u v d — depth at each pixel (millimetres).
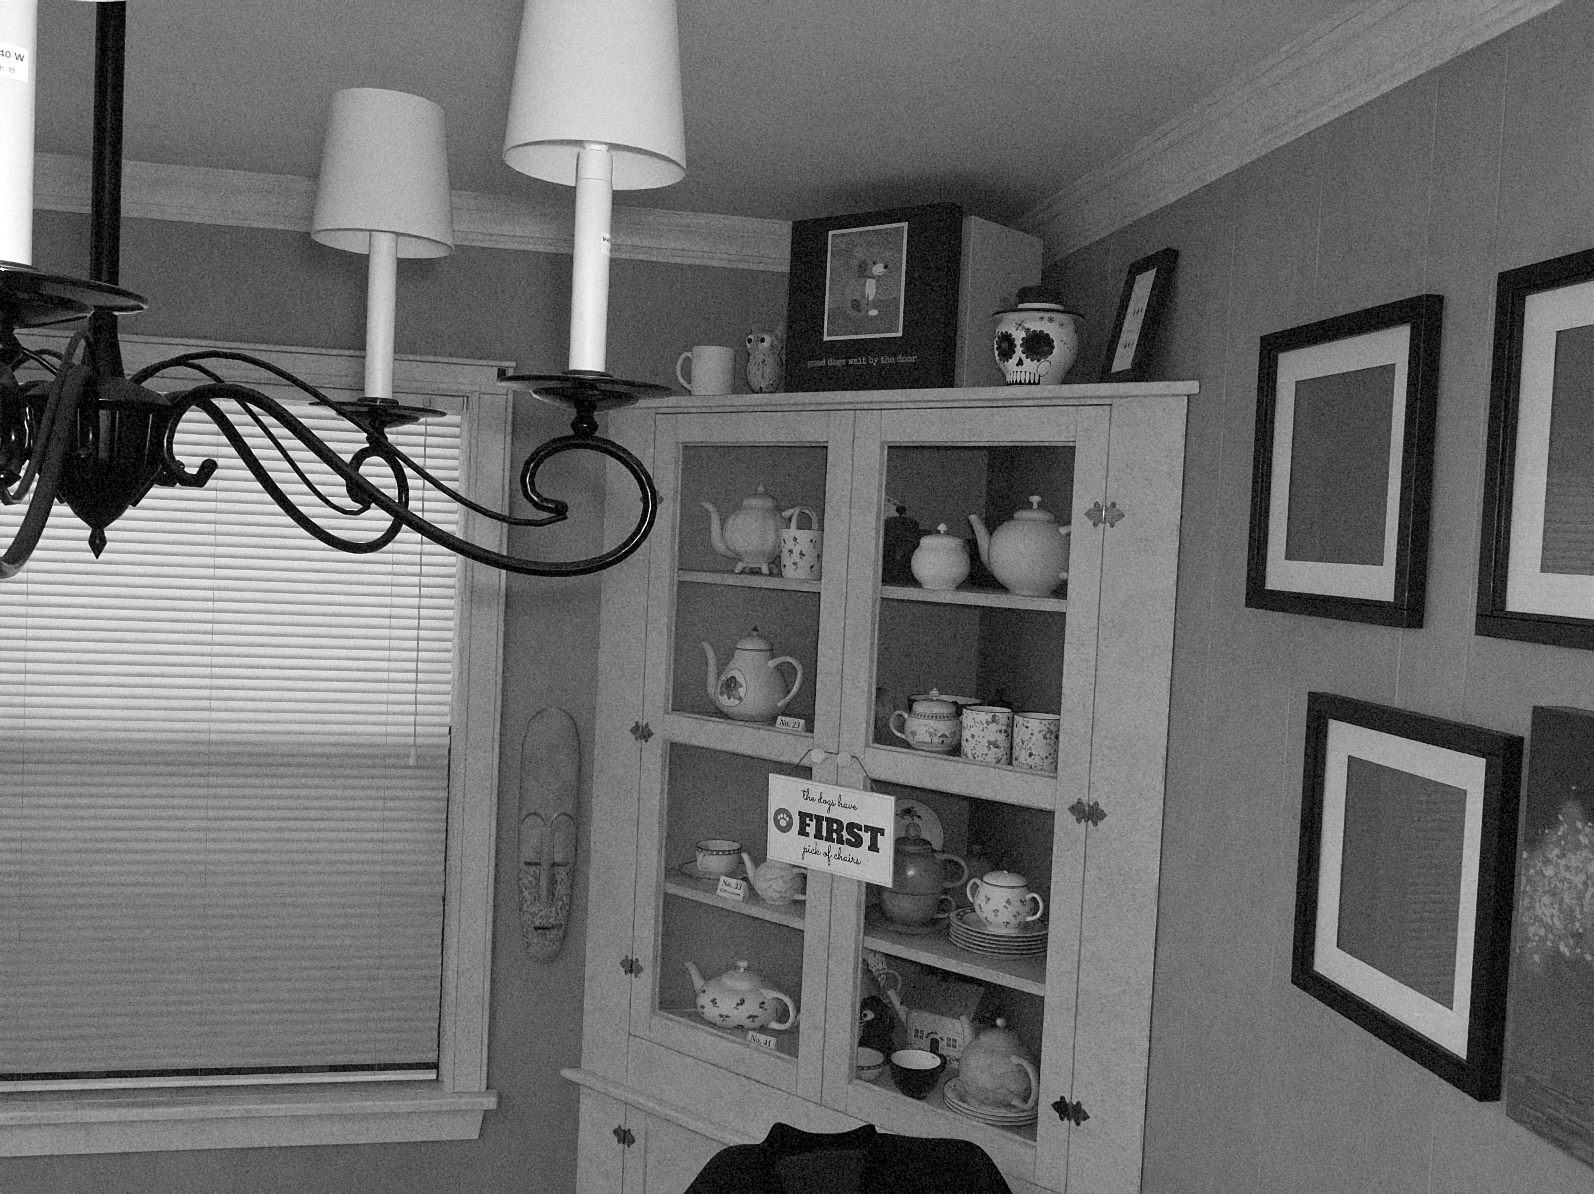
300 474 934
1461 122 1322
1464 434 1300
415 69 1785
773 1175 1862
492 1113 2591
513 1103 2598
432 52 1715
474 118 1993
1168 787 1885
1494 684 1245
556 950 2571
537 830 2541
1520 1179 1188
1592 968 1063
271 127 2092
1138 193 2029
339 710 2516
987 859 2370
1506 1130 1207
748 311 2605
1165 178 1940
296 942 2524
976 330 2182
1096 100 1778
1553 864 1108
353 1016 2549
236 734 2488
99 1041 2468
